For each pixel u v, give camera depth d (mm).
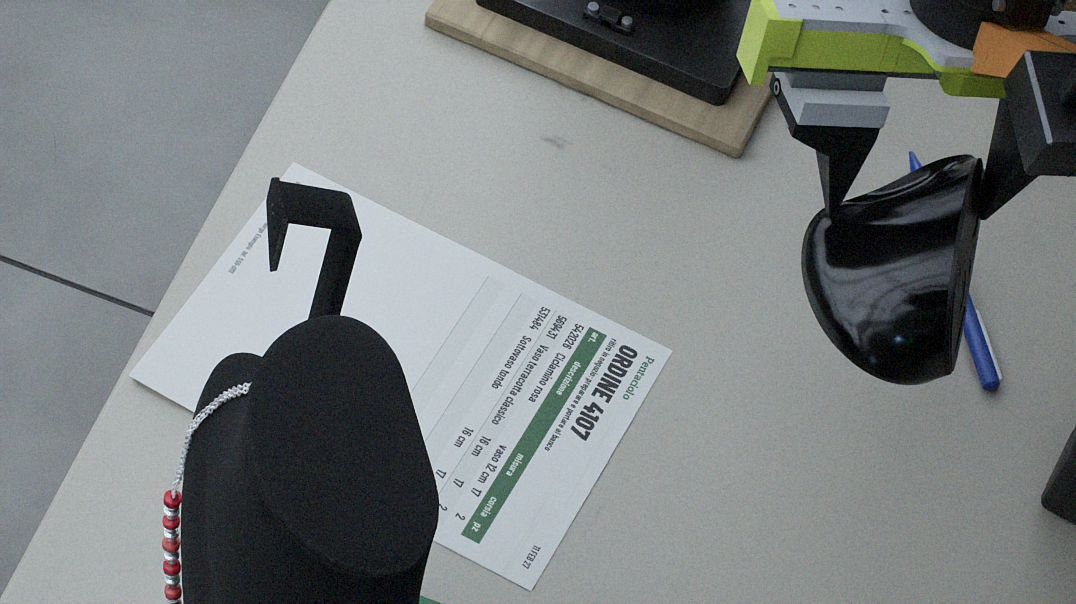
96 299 2093
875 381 1063
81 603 945
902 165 1141
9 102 2212
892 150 1146
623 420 1032
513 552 986
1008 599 1004
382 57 1137
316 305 727
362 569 605
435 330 1046
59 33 2270
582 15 1136
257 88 2261
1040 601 1006
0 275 2094
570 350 1050
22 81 2229
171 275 2119
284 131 1102
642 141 1128
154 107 2231
